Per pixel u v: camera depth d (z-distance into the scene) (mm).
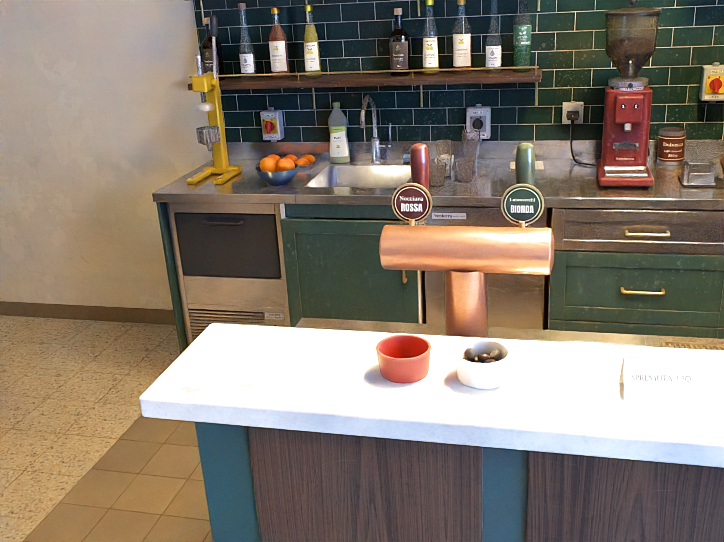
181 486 2757
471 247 1292
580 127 3231
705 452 981
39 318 4259
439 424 1059
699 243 2690
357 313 3111
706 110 3094
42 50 3691
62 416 3258
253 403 1128
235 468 1350
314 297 3130
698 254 2715
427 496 1266
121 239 3973
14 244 4142
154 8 3486
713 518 1158
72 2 3567
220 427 1325
